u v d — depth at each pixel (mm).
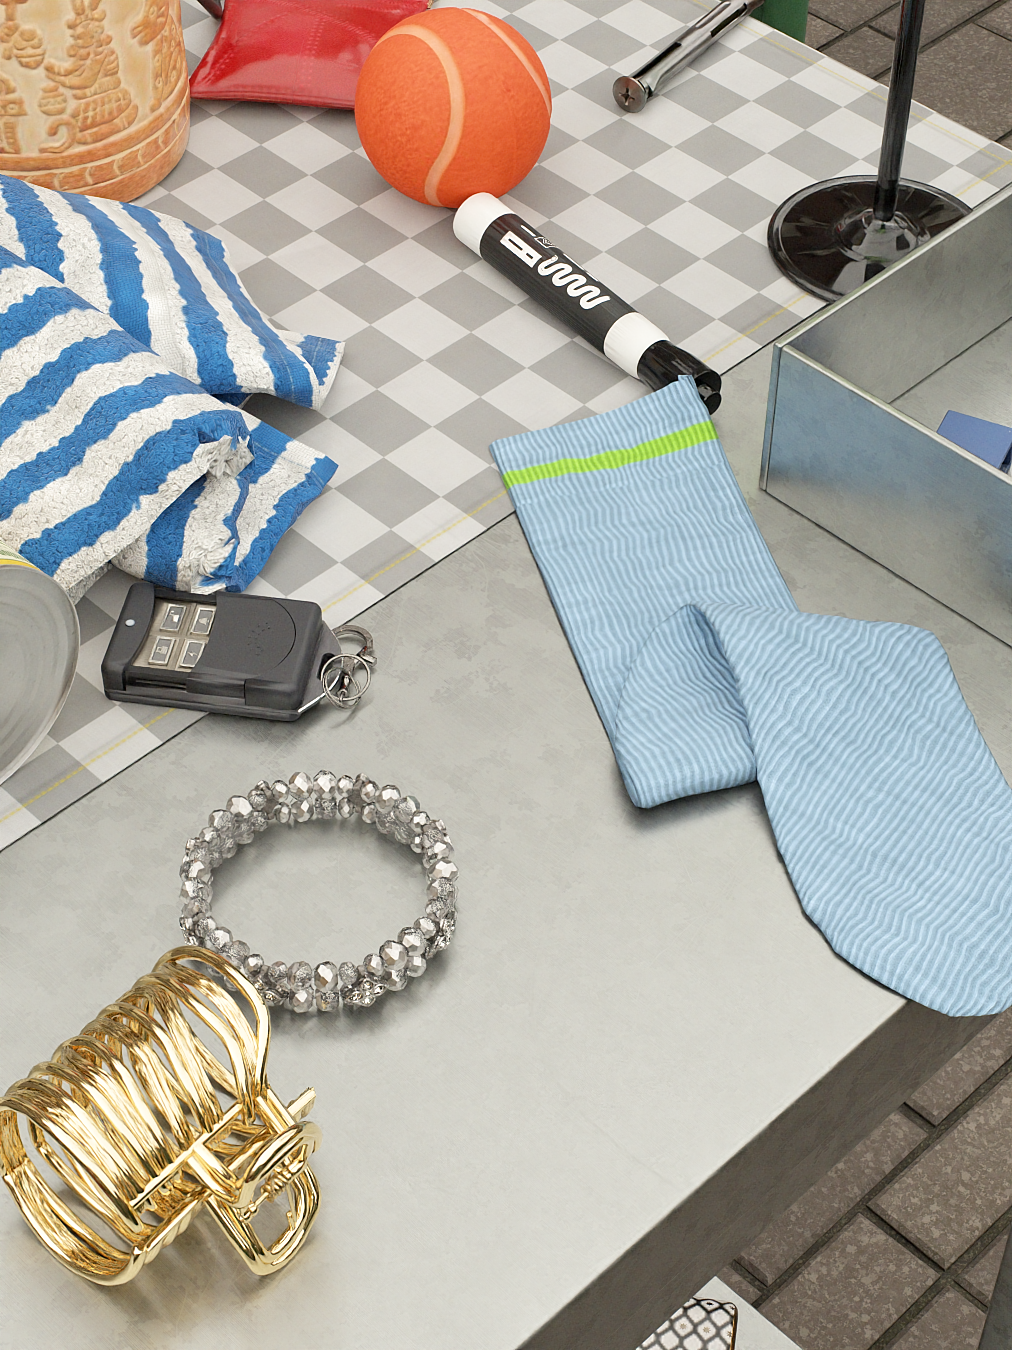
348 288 828
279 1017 625
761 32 937
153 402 711
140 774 680
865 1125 789
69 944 640
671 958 639
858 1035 623
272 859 660
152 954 638
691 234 850
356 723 694
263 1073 566
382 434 777
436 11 828
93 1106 606
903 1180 1602
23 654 655
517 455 766
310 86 891
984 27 2552
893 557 733
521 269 814
